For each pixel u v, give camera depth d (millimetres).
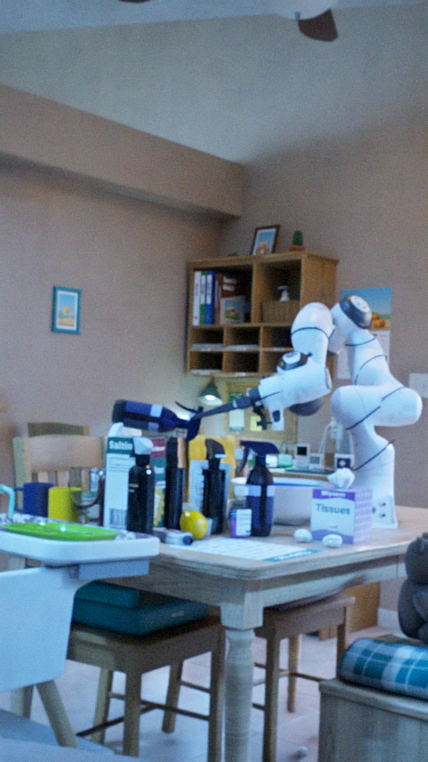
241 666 2014
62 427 4331
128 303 5074
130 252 5080
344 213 5082
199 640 2677
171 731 3144
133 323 5104
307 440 5170
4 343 4469
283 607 2898
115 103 6251
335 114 5146
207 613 2742
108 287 4963
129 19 6099
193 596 2101
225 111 5644
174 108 5910
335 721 2144
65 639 1881
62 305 4722
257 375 5030
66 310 4742
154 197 5074
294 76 5332
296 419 5206
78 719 3244
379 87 4977
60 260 4718
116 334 5011
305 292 4881
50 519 2263
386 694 2091
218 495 2392
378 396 2702
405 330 4819
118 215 5010
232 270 5387
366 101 5024
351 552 2198
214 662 2761
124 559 1938
